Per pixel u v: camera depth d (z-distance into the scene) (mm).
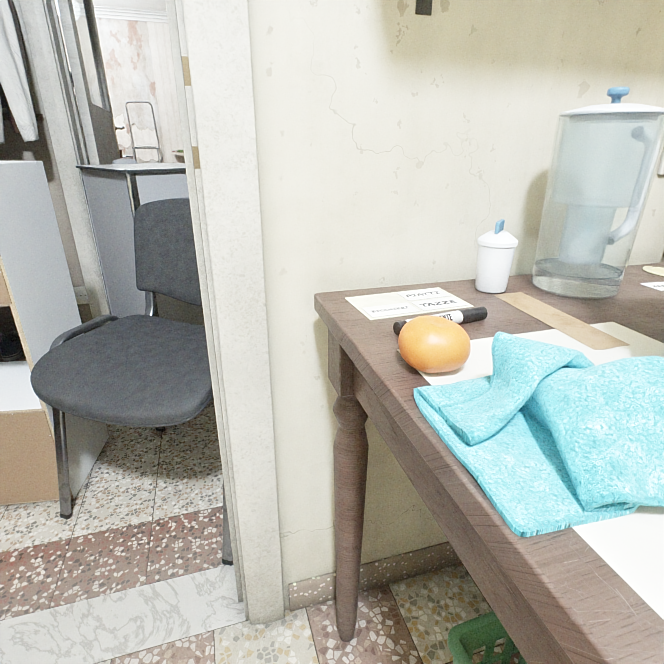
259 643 908
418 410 369
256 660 878
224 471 841
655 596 218
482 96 661
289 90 583
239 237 619
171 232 1294
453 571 1063
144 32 7502
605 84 712
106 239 1764
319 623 946
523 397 314
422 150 666
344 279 710
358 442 702
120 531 1168
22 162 1091
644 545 246
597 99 718
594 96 714
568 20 655
